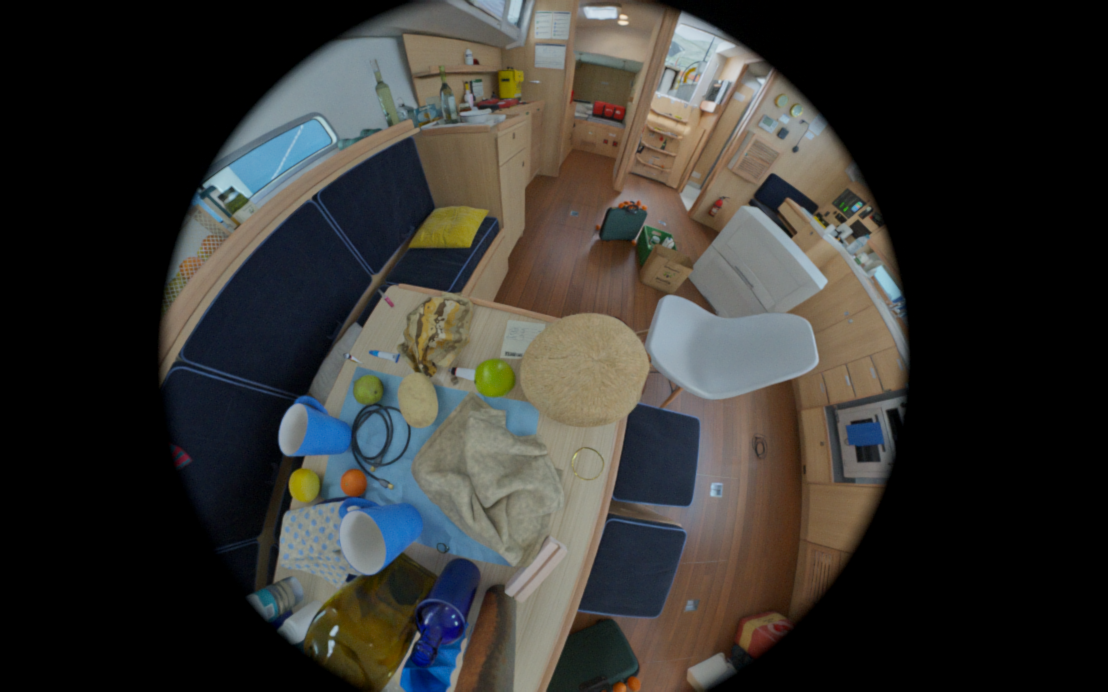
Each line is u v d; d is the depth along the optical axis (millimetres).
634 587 422
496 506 276
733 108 1350
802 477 866
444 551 255
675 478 567
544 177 2188
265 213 280
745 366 629
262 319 372
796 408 1100
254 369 370
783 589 549
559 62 1018
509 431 333
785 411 1092
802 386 1059
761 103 708
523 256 1523
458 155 747
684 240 1815
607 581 437
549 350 276
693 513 853
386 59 454
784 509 793
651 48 800
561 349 266
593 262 1533
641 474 577
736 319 711
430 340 360
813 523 629
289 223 367
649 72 906
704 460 975
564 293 1390
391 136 528
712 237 1944
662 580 428
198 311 192
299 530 187
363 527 207
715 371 737
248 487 330
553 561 241
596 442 341
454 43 619
